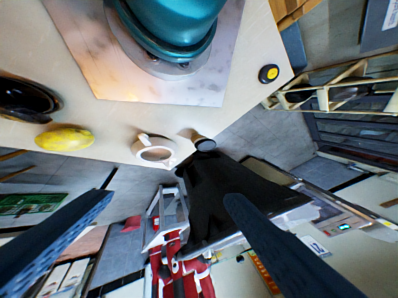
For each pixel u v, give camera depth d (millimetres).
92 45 168
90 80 193
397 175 1877
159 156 365
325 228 970
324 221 998
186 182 1144
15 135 222
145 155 343
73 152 283
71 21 148
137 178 1398
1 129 209
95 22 154
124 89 217
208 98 284
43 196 1125
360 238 1977
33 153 822
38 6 139
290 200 646
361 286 1725
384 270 1694
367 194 2222
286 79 328
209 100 289
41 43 158
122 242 1892
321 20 490
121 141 303
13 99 184
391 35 401
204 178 928
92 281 1402
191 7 88
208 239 526
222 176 825
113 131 277
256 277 2359
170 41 124
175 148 314
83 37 160
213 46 213
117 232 1990
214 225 614
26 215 1248
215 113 334
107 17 133
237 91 306
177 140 362
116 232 1984
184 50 140
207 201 774
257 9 203
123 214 1980
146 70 194
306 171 3088
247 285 2144
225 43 216
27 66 168
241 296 1944
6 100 178
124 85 213
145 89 228
